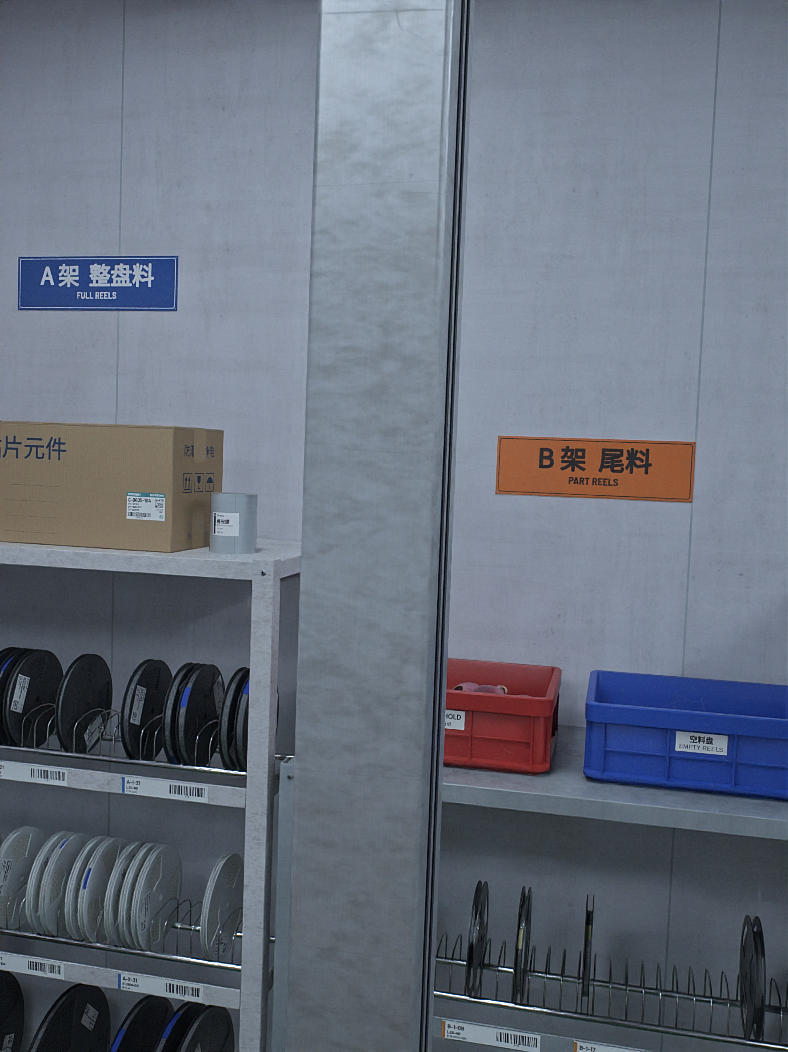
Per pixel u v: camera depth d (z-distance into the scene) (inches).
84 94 80.93
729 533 71.89
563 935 76.14
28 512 68.13
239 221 78.66
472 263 74.85
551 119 73.02
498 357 74.81
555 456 74.20
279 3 76.99
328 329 14.46
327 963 15.00
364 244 14.28
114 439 66.19
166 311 80.41
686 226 71.38
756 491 71.33
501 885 76.98
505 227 74.17
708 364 71.57
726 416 71.49
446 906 78.03
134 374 81.32
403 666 14.49
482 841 77.12
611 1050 58.89
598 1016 61.43
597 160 72.47
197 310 79.83
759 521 71.40
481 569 75.97
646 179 71.80
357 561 14.56
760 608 71.71
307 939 15.05
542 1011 62.04
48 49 81.41
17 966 67.40
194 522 68.73
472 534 75.97
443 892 78.02
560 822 75.71
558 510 74.46
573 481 74.01
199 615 81.24
